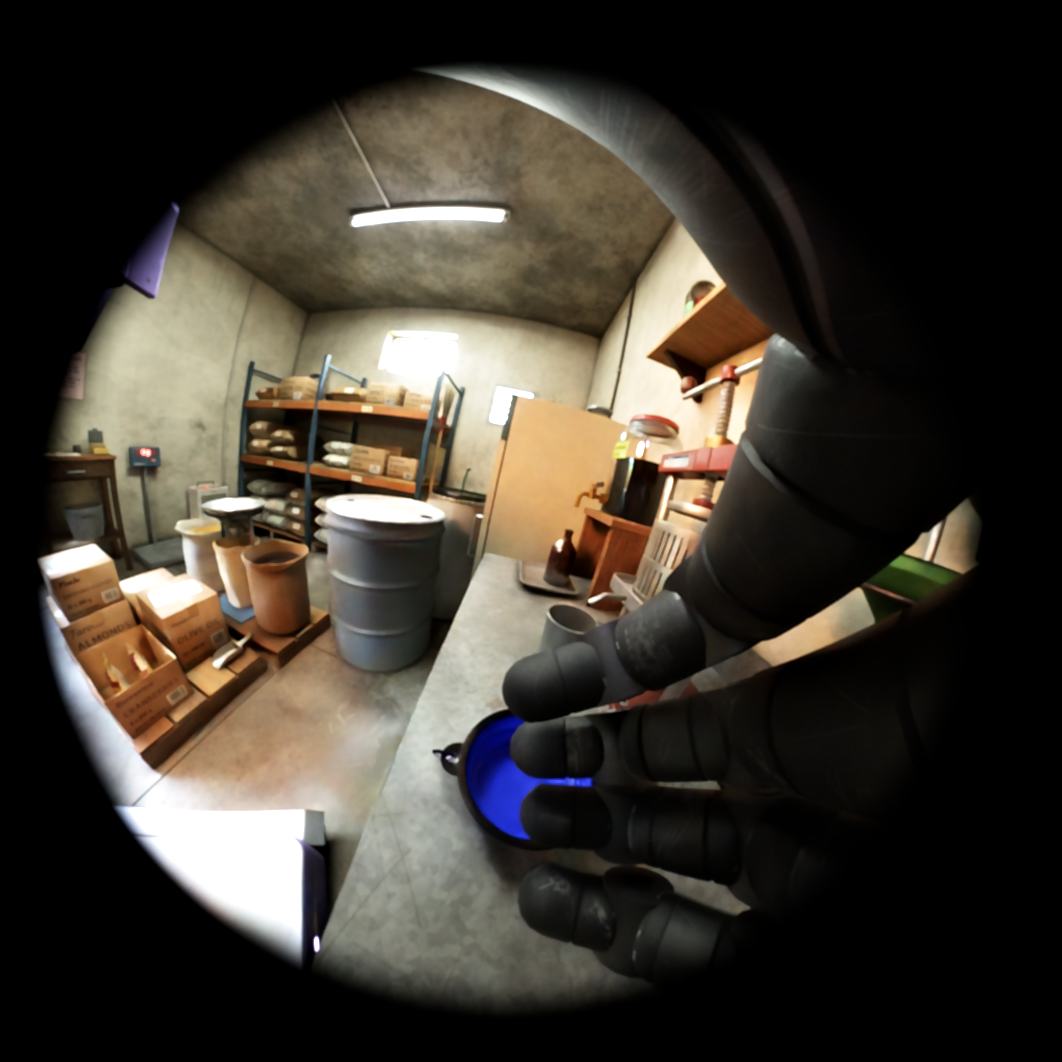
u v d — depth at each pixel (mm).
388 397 1733
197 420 1203
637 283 1166
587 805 57
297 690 782
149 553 858
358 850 85
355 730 738
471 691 276
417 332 2090
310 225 765
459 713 239
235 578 863
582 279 1341
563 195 680
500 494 1017
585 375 2205
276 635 904
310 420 2317
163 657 407
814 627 226
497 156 487
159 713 291
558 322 2001
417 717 219
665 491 411
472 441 2411
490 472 2492
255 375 1648
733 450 236
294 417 2297
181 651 469
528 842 98
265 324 1472
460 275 1494
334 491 2382
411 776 155
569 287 1467
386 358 2245
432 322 2054
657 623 50
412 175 571
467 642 370
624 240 887
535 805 60
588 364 2171
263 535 2015
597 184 572
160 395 794
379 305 1941
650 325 974
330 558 942
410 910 59
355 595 934
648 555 356
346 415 2276
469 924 58
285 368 1993
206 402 1231
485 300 1831
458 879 86
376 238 1024
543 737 68
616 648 59
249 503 987
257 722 562
